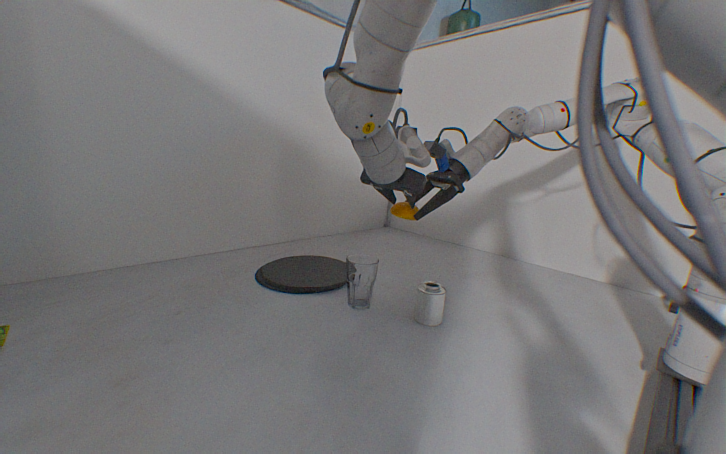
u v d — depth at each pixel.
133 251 1.003
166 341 0.630
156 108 0.968
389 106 0.406
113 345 0.607
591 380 0.594
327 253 1.261
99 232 0.935
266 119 1.213
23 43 0.761
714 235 0.112
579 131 0.149
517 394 0.545
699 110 0.920
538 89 1.211
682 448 0.104
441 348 0.666
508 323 0.790
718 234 0.111
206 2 1.001
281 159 1.290
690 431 0.100
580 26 1.098
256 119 1.186
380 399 0.514
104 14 0.847
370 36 0.343
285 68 1.223
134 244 1.001
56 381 0.509
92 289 0.830
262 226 1.293
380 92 0.383
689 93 0.931
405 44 0.347
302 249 1.293
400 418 0.479
